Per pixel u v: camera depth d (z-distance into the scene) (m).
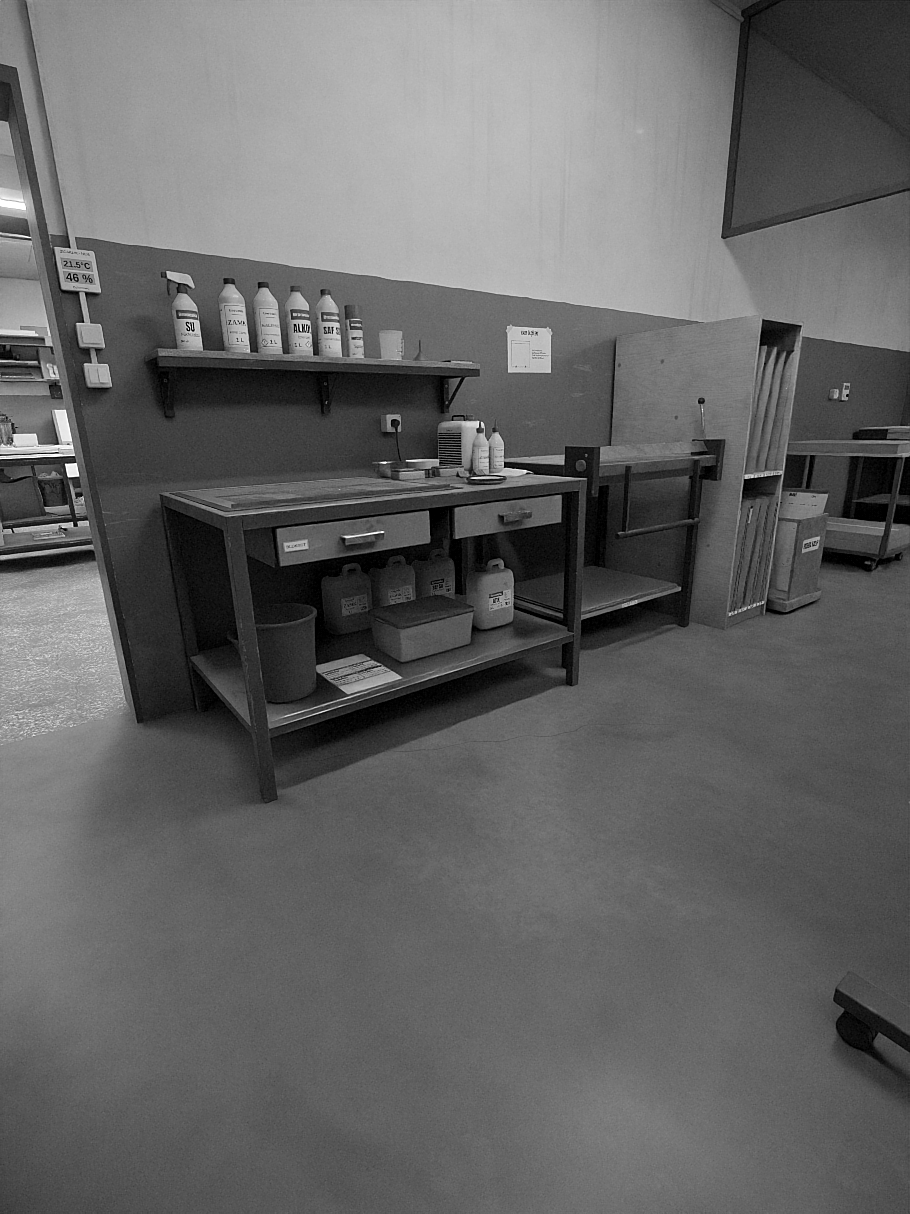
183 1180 0.889
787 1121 0.947
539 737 2.133
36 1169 0.905
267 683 1.871
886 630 3.108
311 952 1.278
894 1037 0.984
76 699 2.520
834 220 4.472
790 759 1.958
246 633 1.634
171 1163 0.910
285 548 1.647
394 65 2.318
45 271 1.851
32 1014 1.151
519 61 2.631
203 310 2.122
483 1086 1.010
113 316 1.969
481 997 1.169
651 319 3.519
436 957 1.260
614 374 3.438
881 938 1.277
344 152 2.282
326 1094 1.003
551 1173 0.889
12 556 5.525
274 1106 0.986
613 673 2.658
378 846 1.598
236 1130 0.953
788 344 3.007
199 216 2.048
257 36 2.027
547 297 3.024
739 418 2.879
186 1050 1.079
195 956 1.274
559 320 3.104
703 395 3.001
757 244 3.969
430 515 2.067
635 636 3.107
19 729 2.273
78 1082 1.028
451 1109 0.977
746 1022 1.106
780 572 3.560
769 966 1.219
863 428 5.389
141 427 2.090
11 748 2.136
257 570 2.454
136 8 1.821
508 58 2.597
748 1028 1.095
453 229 2.628
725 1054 1.051
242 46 2.008
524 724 2.228
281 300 2.270
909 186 2.951
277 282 2.247
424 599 2.432
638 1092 0.995
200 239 2.066
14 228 4.851
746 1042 1.071
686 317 3.704
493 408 2.981
